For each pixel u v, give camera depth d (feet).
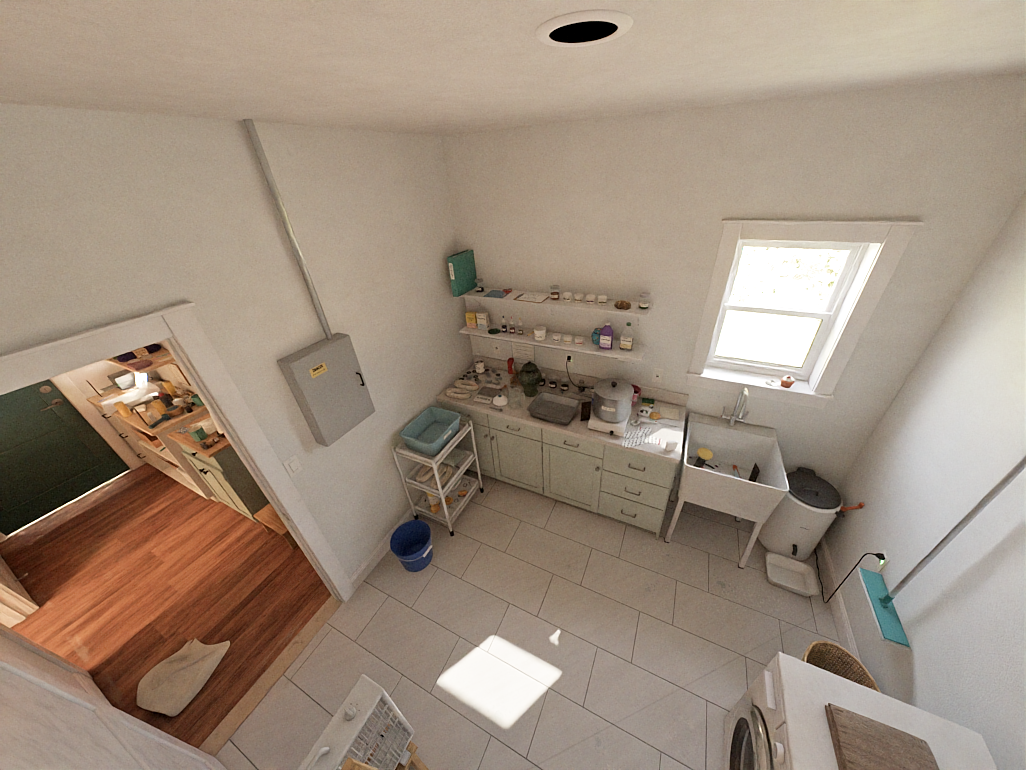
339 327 6.386
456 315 9.655
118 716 4.197
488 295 8.686
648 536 8.753
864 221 5.499
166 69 2.421
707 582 7.726
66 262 3.435
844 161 5.334
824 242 6.228
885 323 6.095
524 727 5.861
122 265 3.785
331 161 5.674
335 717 3.772
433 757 5.608
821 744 3.636
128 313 3.896
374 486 7.976
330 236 5.901
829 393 6.981
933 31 2.559
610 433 7.582
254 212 4.826
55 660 6.226
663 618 7.163
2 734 2.404
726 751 5.365
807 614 7.078
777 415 7.709
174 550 9.077
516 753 5.600
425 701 6.218
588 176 6.971
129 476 11.536
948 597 4.644
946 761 3.479
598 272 7.850
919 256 5.493
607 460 7.945
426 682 6.453
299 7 1.688
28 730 2.677
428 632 7.163
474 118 5.578
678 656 6.596
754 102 5.439
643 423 7.998
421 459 7.897
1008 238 4.832
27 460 9.781
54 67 2.233
